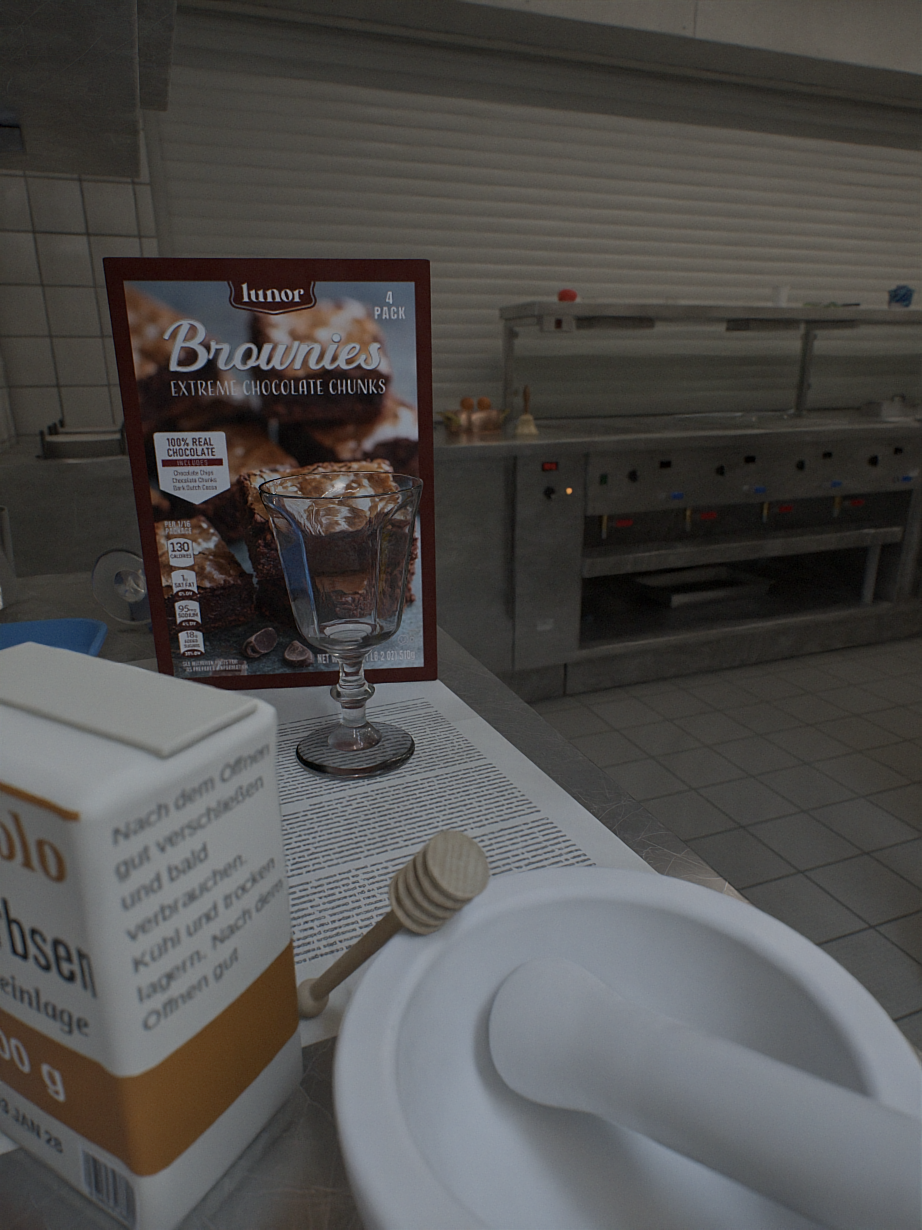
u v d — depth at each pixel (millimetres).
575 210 3101
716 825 1997
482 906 239
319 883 349
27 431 2567
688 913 238
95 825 164
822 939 1599
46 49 465
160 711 195
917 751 2369
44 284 2469
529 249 3082
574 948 248
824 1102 153
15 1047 208
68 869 171
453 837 222
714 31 2758
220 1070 207
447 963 227
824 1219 146
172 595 531
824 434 2760
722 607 3178
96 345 2567
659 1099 177
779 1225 191
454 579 2435
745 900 336
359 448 516
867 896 1727
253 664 553
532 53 2847
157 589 529
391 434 515
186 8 2454
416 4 2466
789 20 2845
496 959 240
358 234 2841
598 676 2820
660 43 2781
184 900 187
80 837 164
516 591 2526
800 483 2816
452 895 211
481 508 2399
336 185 2770
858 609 3138
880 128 3488
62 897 176
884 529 3063
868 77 3128
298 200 2740
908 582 3186
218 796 193
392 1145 166
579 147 3037
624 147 3102
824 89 3246
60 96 545
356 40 2664
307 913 330
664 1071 179
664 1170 213
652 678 2912
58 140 649
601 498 2540
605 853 369
